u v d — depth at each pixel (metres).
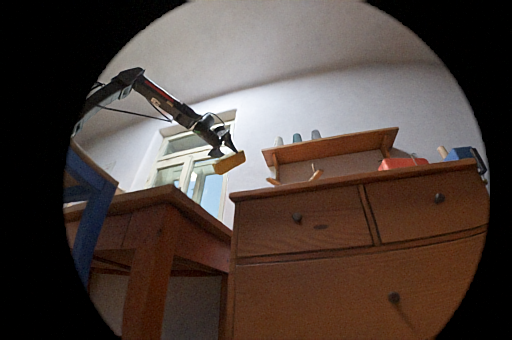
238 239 0.556
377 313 0.388
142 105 1.917
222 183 1.381
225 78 1.751
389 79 1.452
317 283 0.450
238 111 1.647
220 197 1.319
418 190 0.507
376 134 1.008
